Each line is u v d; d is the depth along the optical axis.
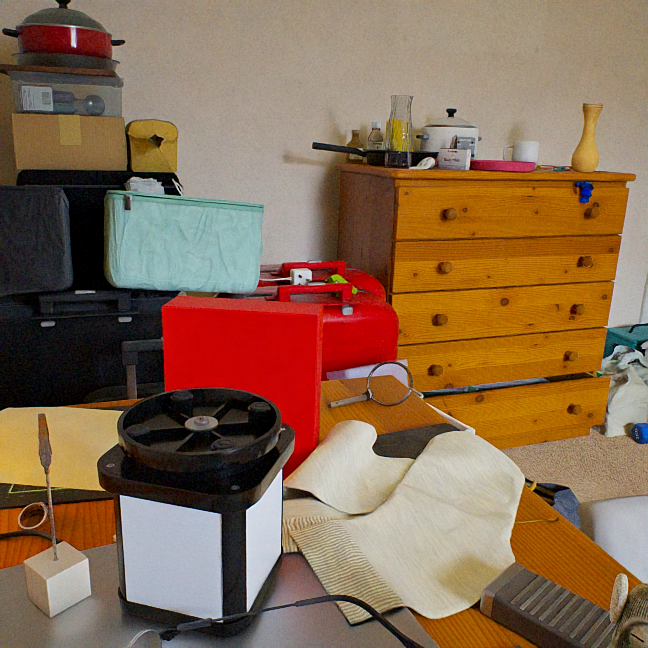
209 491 0.313
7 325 1.275
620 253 2.782
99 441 0.586
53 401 1.336
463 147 2.118
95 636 0.339
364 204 2.033
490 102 2.384
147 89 1.991
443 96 2.317
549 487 1.735
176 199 1.330
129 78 1.966
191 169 2.099
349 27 2.141
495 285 2.021
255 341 0.483
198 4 1.972
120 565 0.348
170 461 0.312
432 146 2.151
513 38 2.344
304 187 2.240
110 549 0.410
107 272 1.306
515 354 2.125
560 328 2.164
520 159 2.087
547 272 2.080
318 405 0.513
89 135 1.562
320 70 2.148
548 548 0.457
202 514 0.324
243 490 0.314
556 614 0.368
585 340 2.219
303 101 2.158
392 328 1.534
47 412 0.642
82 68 1.504
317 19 2.100
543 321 2.129
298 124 2.173
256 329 0.480
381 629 0.351
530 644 0.368
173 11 1.955
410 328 1.952
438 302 1.963
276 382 0.490
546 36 2.385
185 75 2.015
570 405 2.199
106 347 1.342
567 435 2.327
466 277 1.974
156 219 1.301
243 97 2.091
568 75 2.460
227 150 2.120
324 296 1.547
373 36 2.175
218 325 0.482
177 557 0.335
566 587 0.417
